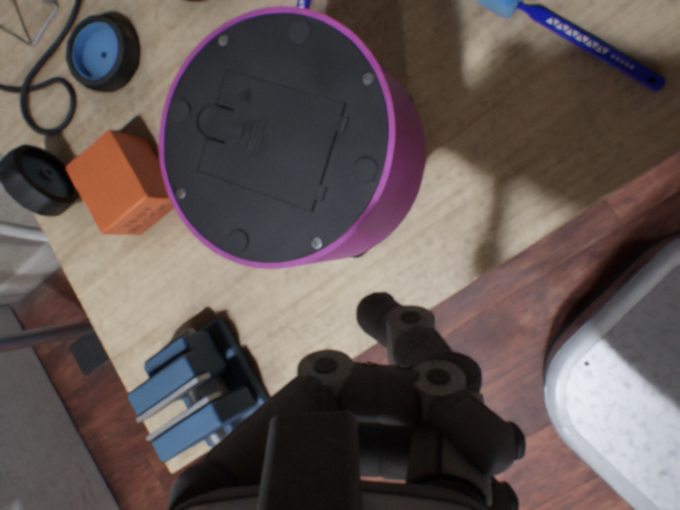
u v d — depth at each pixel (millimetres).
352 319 464
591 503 1131
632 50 399
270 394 487
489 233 430
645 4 397
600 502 1126
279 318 484
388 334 183
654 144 395
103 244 540
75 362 1525
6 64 577
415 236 448
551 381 926
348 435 90
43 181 504
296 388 140
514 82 424
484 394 1194
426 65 444
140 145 506
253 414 135
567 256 1142
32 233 985
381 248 456
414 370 146
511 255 426
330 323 470
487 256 431
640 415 881
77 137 549
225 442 127
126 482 1476
